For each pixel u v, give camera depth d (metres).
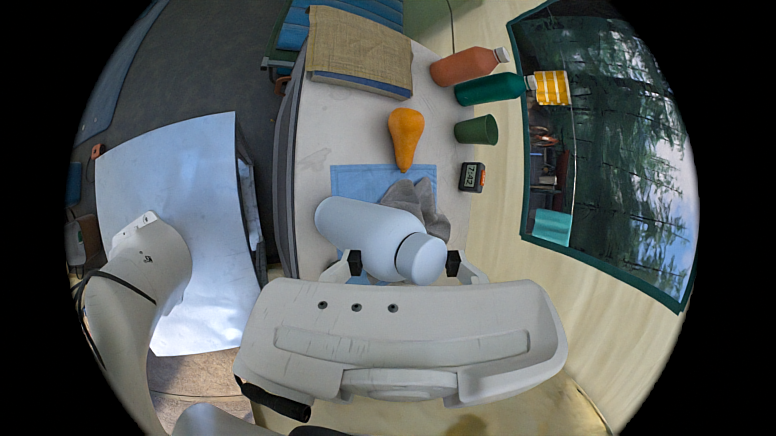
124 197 0.122
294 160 0.268
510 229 0.534
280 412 0.057
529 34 0.281
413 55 0.328
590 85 0.184
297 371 0.070
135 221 0.144
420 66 0.353
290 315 0.100
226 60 0.609
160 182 0.179
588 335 0.224
